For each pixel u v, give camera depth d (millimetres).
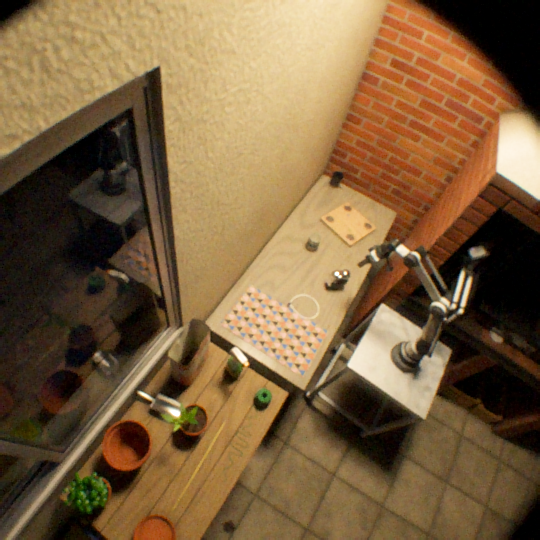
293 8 724
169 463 1264
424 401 1591
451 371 2109
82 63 385
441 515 2002
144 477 1232
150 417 1342
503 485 2103
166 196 777
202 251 1140
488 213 1256
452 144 1715
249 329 1697
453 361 2132
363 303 2556
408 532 1946
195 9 482
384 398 2381
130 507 1176
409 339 1755
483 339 1765
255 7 604
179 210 842
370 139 1996
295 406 2307
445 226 1469
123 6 375
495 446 2247
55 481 1107
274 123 1060
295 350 1661
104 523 1141
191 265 1123
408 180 2047
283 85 947
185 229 932
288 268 1910
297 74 987
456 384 2465
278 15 692
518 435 2294
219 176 932
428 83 1555
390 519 1983
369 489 2070
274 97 943
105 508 1166
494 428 2275
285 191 1700
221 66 639
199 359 1288
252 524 1932
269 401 1358
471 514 2004
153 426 1326
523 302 1925
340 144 2145
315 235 1949
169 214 828
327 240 2039
